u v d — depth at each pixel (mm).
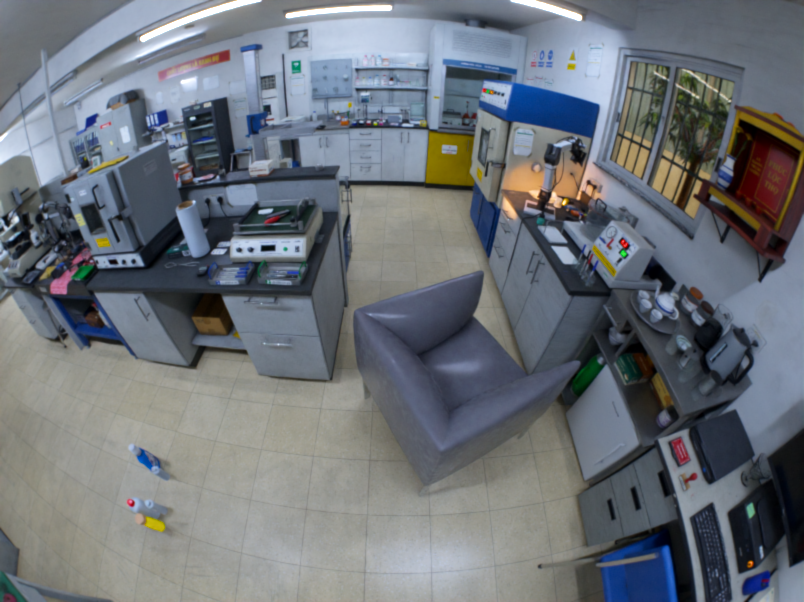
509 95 1805
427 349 1410
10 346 1577
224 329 1792
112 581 618
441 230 3287
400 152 3884
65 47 846
